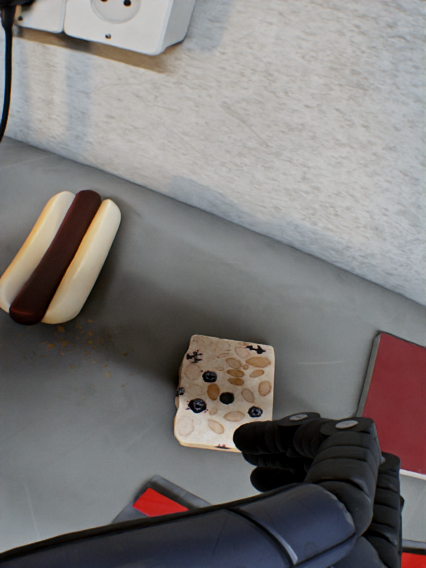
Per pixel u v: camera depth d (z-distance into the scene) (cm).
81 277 31.2
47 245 33.3
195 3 27.5
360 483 7.8
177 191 44.1
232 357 32.8
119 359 32.3
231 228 43.5
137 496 26.1
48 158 44.8
